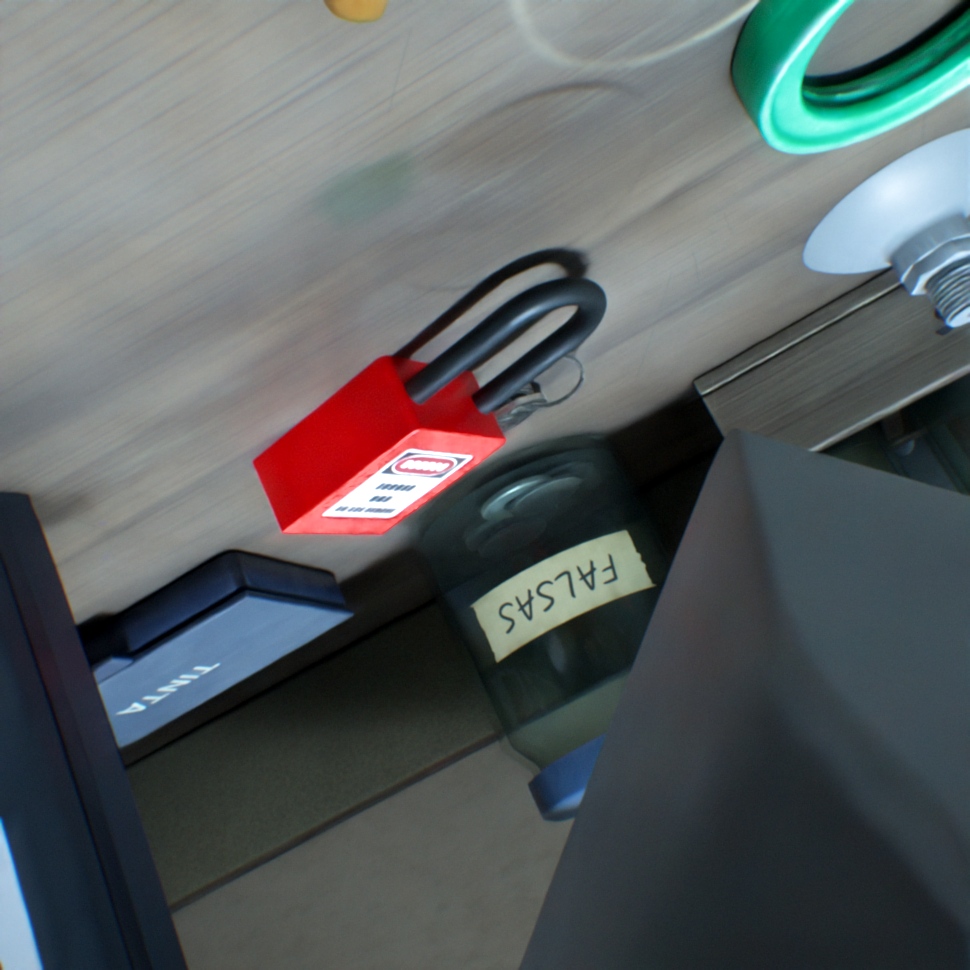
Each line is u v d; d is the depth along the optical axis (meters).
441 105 0.216
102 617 0.353
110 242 0.211
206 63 0.185
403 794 0.493
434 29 0.199
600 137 0.246
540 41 0.213
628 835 0.058
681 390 0.391
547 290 0.269
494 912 0.474
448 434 0.289
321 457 0.293
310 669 0.483
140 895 0.241
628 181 0.265
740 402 0.380
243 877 0.504
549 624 0.357
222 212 0.216
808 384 0.375
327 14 0.187
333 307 0.258
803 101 0.247
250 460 0.305
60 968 0.226
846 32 0.252
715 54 0.238
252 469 0.310
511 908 0.473
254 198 0.216
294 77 0.195
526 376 0.299
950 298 0.323
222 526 0.333
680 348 0.359
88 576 0.325
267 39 0.186
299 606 0.368
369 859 0.492
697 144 0.264
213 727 0.489
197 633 0.350
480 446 0.304
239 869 0.475
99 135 0.189
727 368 0.383
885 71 0.264
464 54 0.207
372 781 0.467
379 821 0.494
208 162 0.204
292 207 0.223
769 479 0.056
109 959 0.230
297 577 0.375
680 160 0.266
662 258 0.303
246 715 0.486
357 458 0.288
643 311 0.326
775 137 0.249
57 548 0.303
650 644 0.069
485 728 0.459
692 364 0.375
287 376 0.276
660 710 0.059
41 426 0.252
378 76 0.203
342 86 0.201
